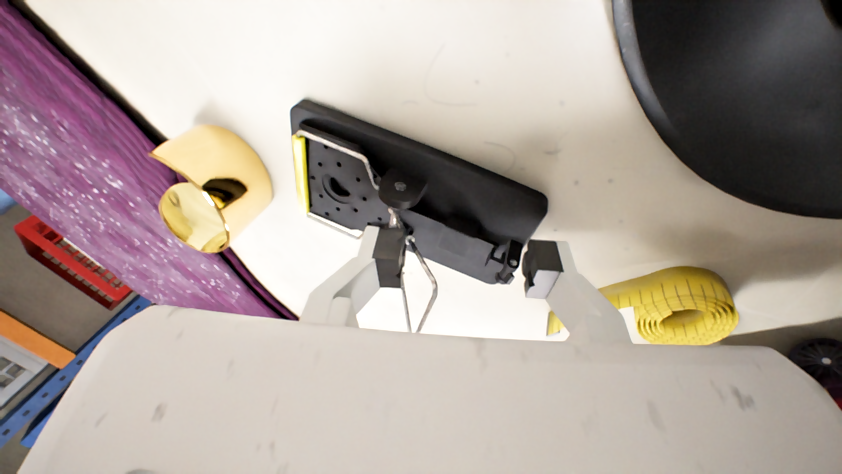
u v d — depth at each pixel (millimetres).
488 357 75
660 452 61
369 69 112
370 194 138
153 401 62
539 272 107
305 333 77
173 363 68
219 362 69
